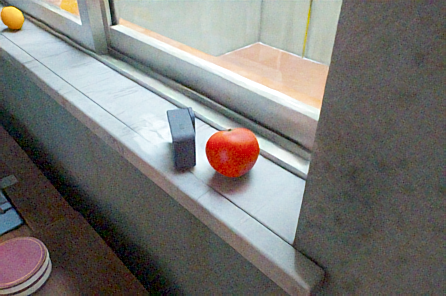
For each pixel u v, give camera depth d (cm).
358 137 24.9
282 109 47.6
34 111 92.1
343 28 22.6
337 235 30.2
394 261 26.9
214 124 52.2
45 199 79.4
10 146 95.6
